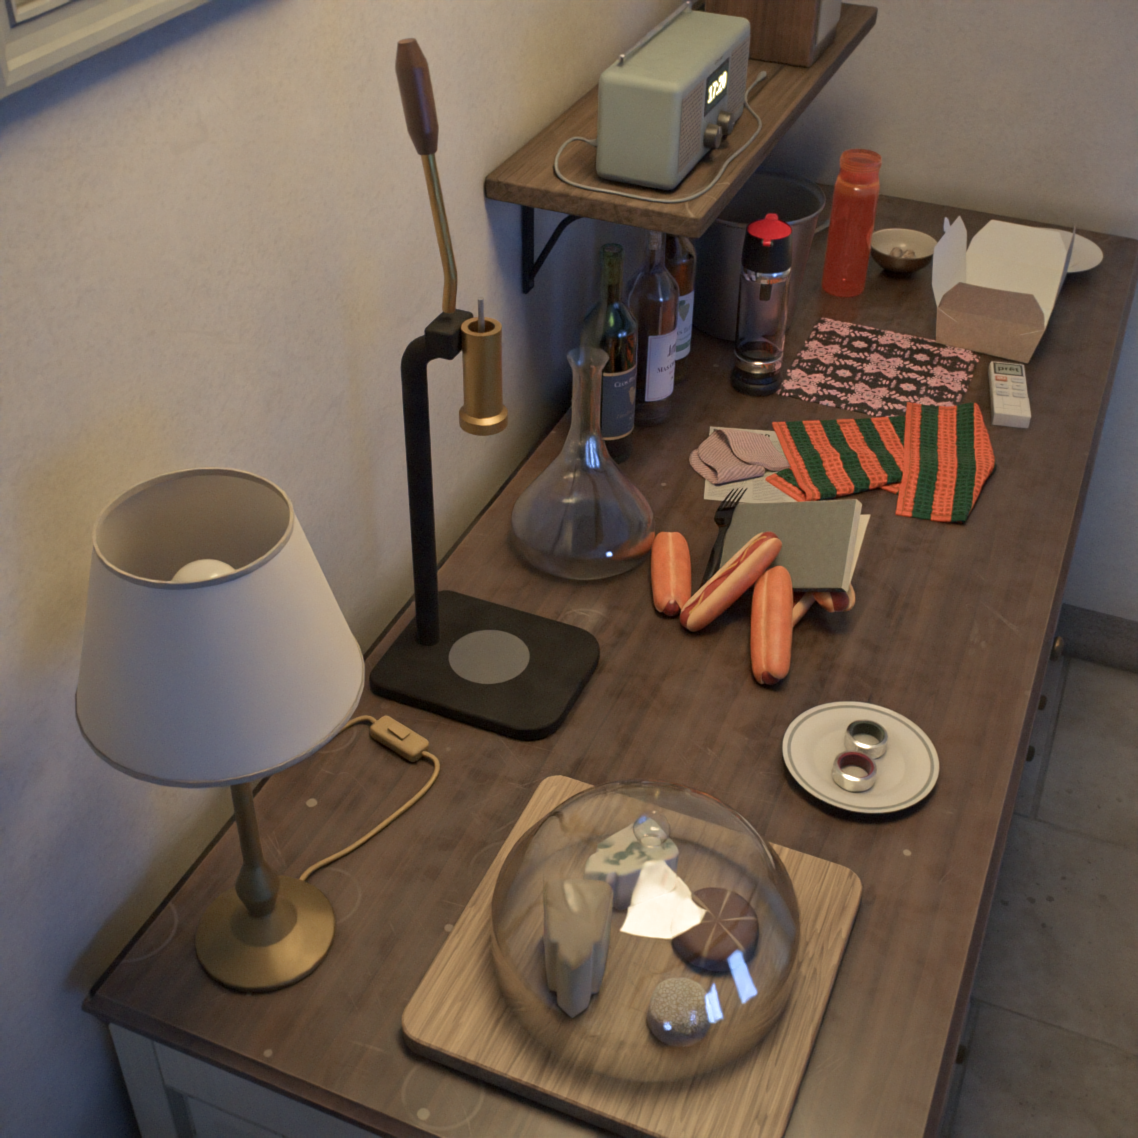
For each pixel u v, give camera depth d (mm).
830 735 1510
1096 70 2416
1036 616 1683
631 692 1569
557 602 1691
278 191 1281
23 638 1106
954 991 1267
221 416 1286
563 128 1795
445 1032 1201
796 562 1647
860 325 2245
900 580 1734
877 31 2522
